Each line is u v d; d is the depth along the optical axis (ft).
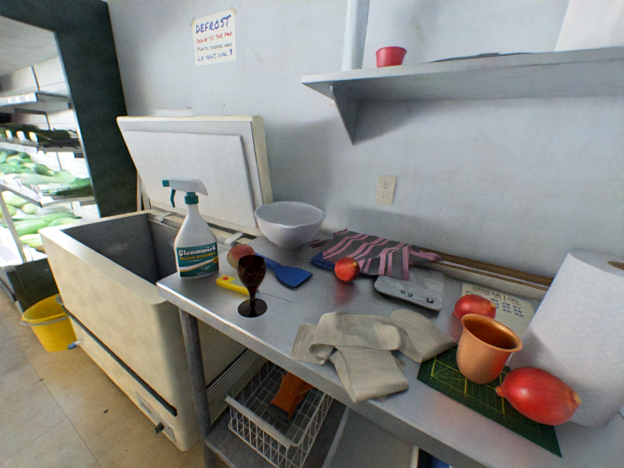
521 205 2.408
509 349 1.205
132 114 5.385
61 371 4.164
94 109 4.930
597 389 1.023
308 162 3.486
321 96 3.125
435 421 1.074
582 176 2.136
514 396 1.088
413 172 2.825
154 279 5.461
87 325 3.743
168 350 2.481
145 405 3.280
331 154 3.275
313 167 3.467
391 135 2.835
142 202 6.163
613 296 0.942
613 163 2.021
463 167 2.566
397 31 2.527
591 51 1.321
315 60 3.037
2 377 3.984
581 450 0.994
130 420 3.516
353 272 2.048
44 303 4.652
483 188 2.528
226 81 3.824
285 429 2.811
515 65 1.487
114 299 2.738
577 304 1.042
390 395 1.179
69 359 4.398
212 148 3.299
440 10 2.310
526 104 2.191
